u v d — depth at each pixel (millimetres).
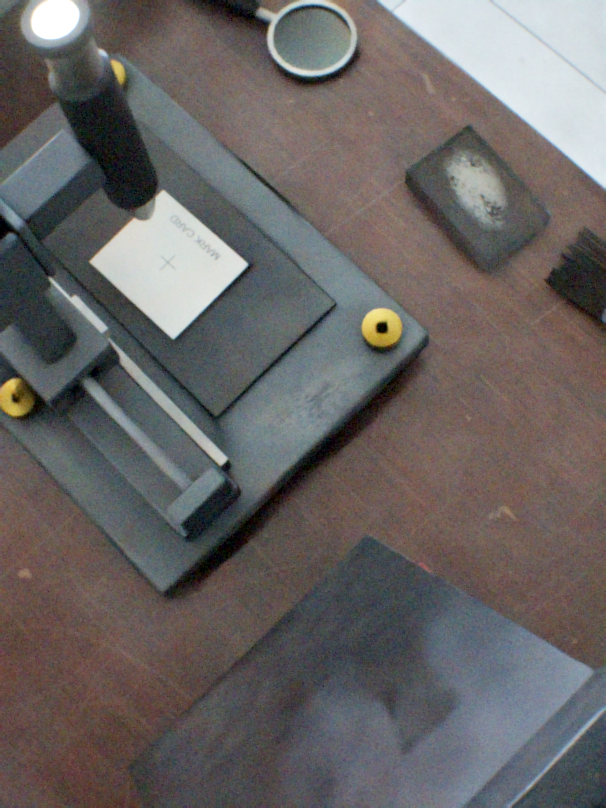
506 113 736
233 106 751
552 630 653
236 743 519
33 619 674
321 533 676
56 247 698
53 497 692
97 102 487
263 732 510
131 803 644
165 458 626
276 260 685
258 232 691
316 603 576
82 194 535
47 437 671
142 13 774
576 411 684
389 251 717
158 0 776
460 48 1715
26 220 518
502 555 666
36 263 526
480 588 662
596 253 698
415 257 715
